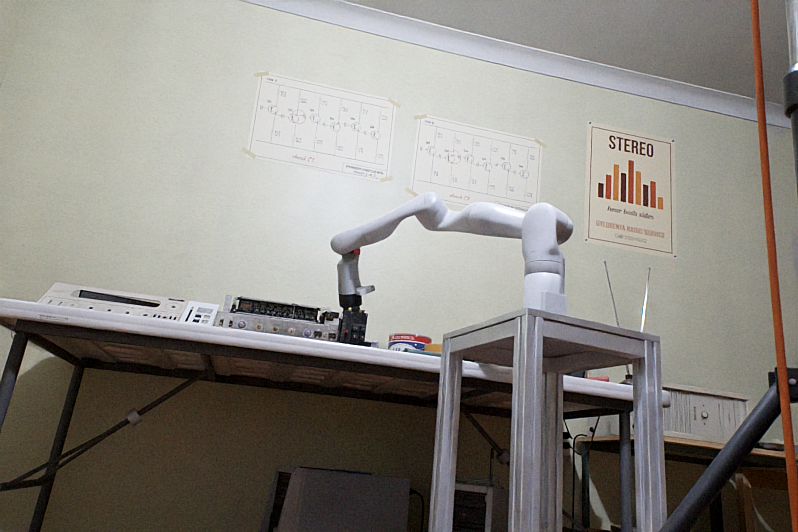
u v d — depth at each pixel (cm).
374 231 190.1
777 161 320.3
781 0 257.4
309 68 274.8
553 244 145.3
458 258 266.1
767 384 282.9
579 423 257.7
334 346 164.2
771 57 289.1
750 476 260.2
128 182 243.1
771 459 220.2
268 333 162.1
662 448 126.9
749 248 301.5
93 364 214.8
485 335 135.4
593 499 250.2
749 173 314.2
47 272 227.7
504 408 243.6
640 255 287.0
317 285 248.6
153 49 260.6
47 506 208.1
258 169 256.5
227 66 266.1
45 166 237.8
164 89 256.9
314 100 271.0
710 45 284.9
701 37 280.6
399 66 285.7
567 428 248.7
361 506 190.2
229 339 158.7
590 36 285.9
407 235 263.6
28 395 215.6
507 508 206.2
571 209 285.6
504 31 287.6
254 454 226.2
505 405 231.9
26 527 205.3
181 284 236.8
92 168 241.5
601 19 275.3
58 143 241.3
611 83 308.9
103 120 247.6
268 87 267.6
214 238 244.5
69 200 236.3
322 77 275.1
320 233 255.0
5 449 209.9
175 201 245.1
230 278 241.6
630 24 276.7
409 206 183.3
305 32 279.3
